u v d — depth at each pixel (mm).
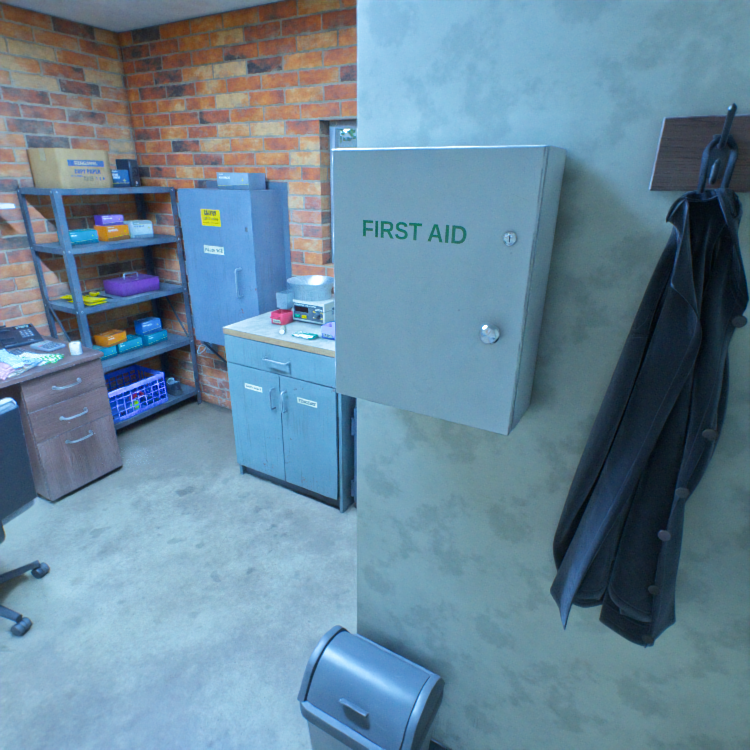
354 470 2524
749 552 863
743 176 692
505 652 1215
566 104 787
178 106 3033
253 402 2630
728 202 636
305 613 1995
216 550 2323
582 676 1123
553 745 1233
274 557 2284
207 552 2310
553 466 995
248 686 1709
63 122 2920
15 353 2565
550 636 1132
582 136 790
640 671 1045
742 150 684
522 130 830
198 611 1999
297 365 2386
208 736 1556
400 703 1175
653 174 743
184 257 3432
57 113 2883
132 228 3196
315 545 2361
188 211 2903
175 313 3626
